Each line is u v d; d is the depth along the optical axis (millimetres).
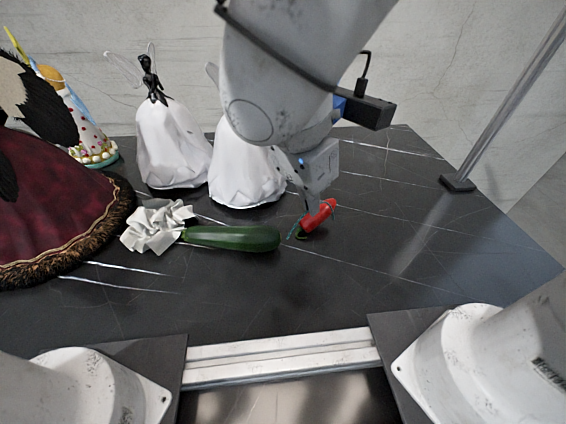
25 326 356
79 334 348
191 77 835
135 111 901
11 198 351
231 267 429
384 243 471
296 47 122
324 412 287
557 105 1015
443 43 820
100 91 845
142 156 541
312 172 266
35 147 399
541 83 944
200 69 820
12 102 370
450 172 644
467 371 215
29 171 383
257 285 405
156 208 522
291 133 181
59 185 416
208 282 408
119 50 766
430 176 631
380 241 474
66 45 747
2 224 378
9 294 391
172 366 281
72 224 431
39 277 400
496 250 460
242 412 287
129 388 230
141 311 372
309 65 128
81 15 700
